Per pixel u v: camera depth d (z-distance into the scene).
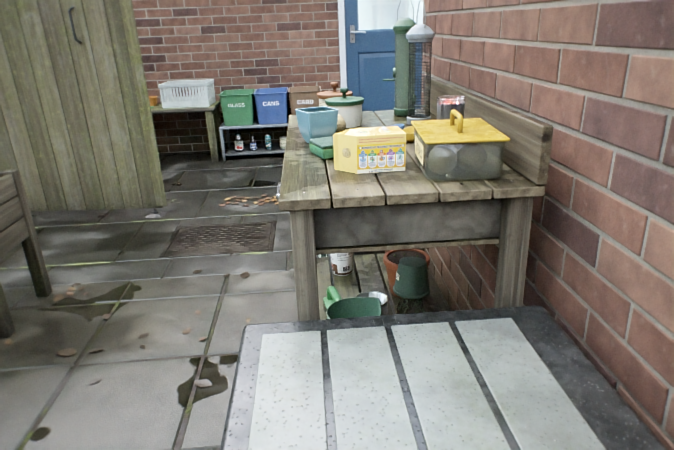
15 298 2.390
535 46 1.121
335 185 1.020
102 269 2.638
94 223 3.277
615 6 0.834
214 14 4.628
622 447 0.665
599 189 0.910
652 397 0.797
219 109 4.928
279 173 4.206
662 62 0.732
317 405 0.750
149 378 1.798
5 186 2.122
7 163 3.232
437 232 1.058
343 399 0.760
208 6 4.605
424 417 0.719
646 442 0.672
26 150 3.198
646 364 0.812
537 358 0.833
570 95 0.985
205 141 5.029
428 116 1.579
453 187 0.979
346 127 1.555
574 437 0.677
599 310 0.930
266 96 4.512
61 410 1.667
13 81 3.048
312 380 0.803
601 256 0.913
